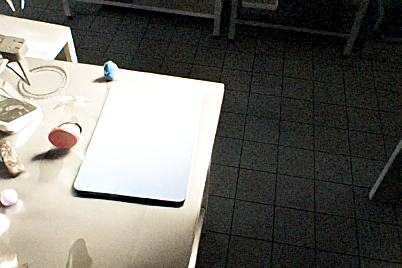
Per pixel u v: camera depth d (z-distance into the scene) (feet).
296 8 9.664
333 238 6.548
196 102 4.106
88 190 3.382
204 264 6.175
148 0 9.616
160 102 4.084
